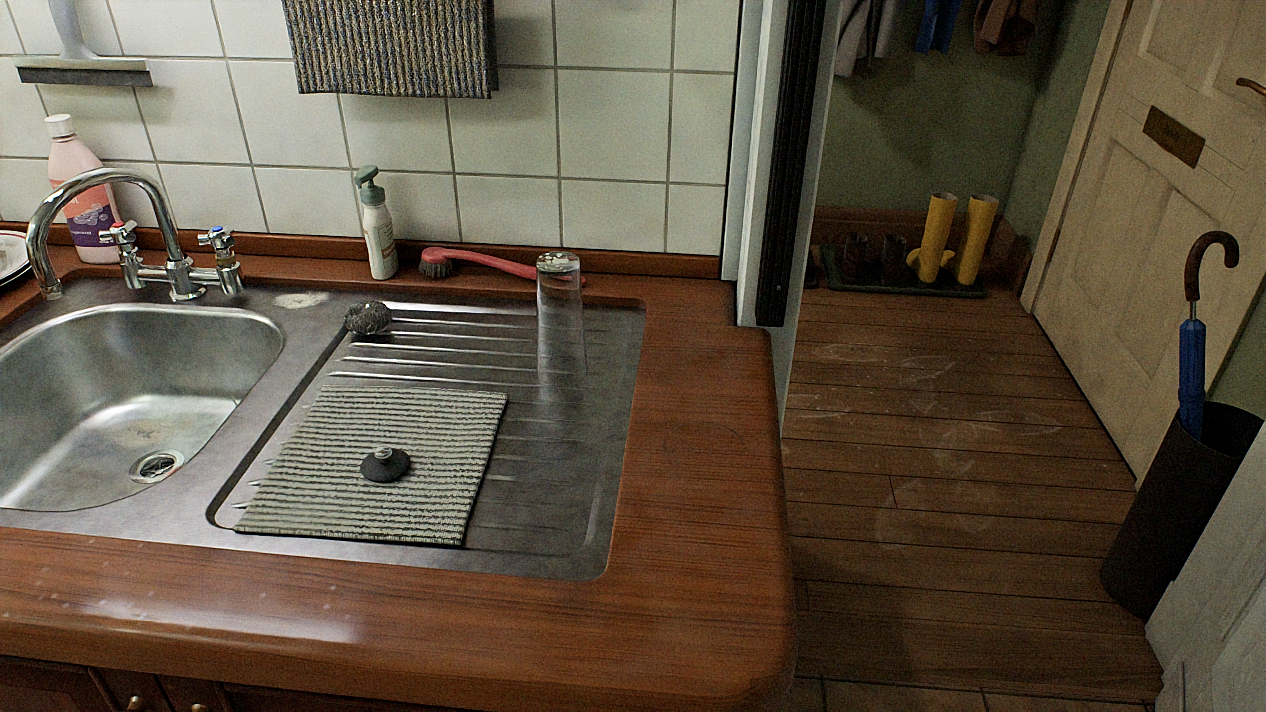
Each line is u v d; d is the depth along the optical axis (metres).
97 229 1.181
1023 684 1.650
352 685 0.656
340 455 0.870
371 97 1.092
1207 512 1.605
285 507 0.801
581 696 0.631
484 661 0.641
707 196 1.122
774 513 0.782
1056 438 2.334
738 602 0.692
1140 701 1.619
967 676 1.665
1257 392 1.721
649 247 1.174
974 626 1.774
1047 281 2.823
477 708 0.655
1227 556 1.500
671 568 0.723
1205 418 1.706
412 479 0.839
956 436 2.340
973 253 2.968
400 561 0.747
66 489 1.051
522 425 0.925
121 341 1.164
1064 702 1.619
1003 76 2.982
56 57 1.072
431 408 0.941
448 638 0.658
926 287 3.055
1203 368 1.578
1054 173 2.813
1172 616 1.658
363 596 0.693
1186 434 1.593
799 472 2.205
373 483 0.833
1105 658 1.700
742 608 0.687
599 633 0.664
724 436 0.881
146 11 1.057
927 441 2.320
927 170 3.207
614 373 1.013
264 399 0.955
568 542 0.773
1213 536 1.546
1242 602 1.328
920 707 1.611
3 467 1.037
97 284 1.193
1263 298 1.720
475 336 1.082
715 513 0.782
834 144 3.189
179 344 1.165
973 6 2.862
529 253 1.191
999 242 3.242
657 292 1.152
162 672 0.677
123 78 1.081
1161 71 2.168
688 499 0.798
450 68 0.997
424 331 1.099
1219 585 1.497
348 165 1.151
